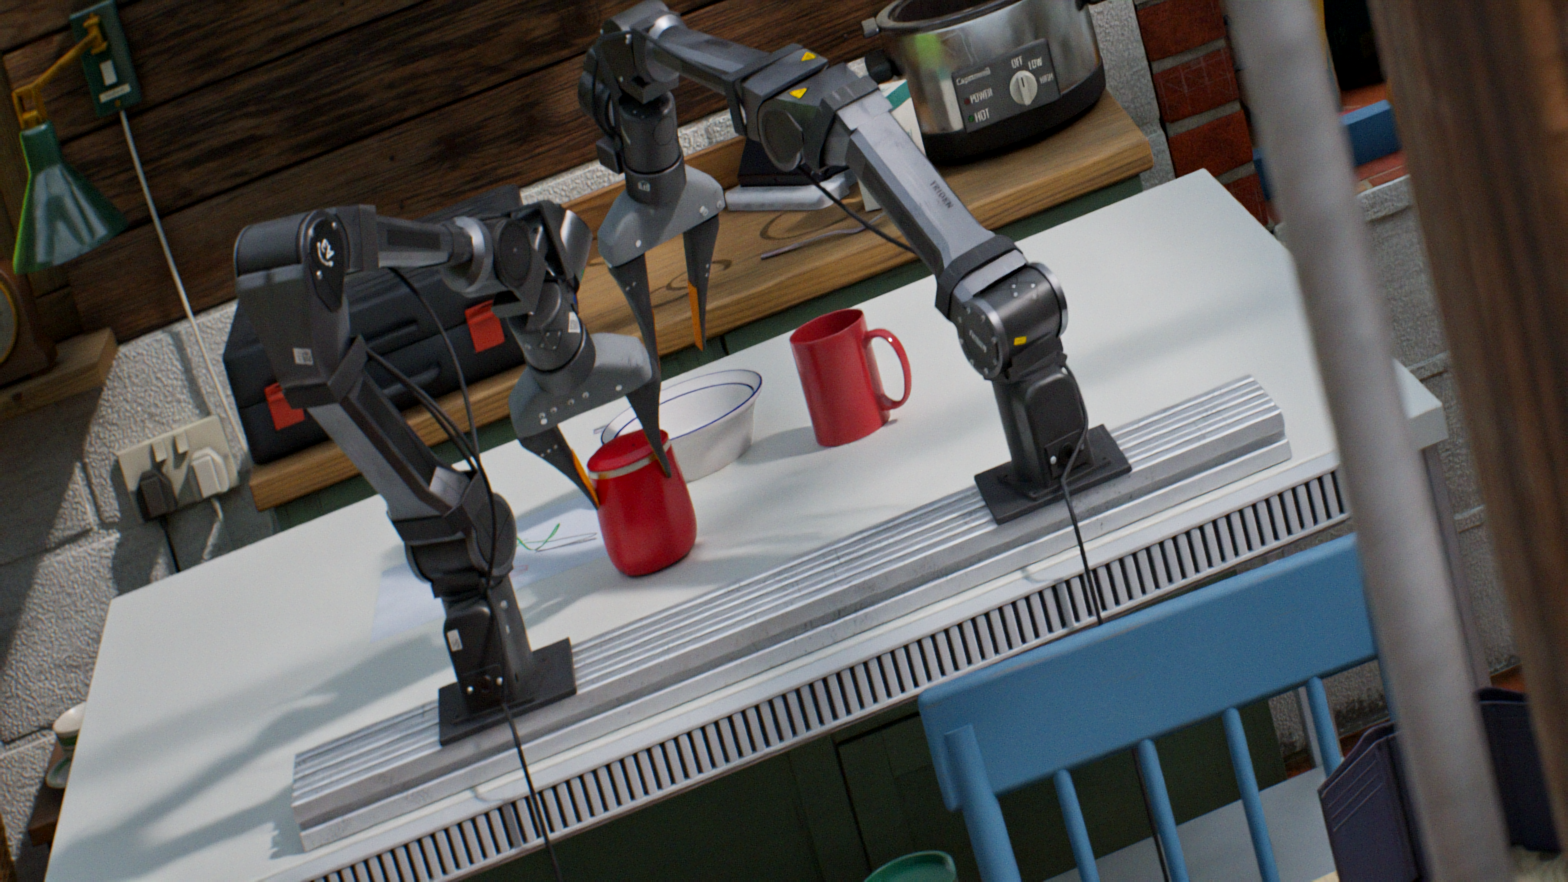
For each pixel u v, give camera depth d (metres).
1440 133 0.580
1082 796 4.224
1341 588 2.664
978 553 3.063
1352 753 2.491
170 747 3.354
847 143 3.150
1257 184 4.626
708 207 3.523
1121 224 3.933
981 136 4.175
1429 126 0.588
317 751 3.081
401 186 4.444
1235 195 4.624
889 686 3.018
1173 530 3.042
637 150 3.443
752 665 3.035
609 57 3.415
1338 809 2.467
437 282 4.004
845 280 4.030
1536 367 0.554
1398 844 2.518
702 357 4.043
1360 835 2.483
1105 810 4.232
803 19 4.490
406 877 2.965
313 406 2.880
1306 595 2.663
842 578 3.062
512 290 3.098
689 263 3.560
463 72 4.431
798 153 3.193
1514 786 2.509
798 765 4.151
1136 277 3.734
